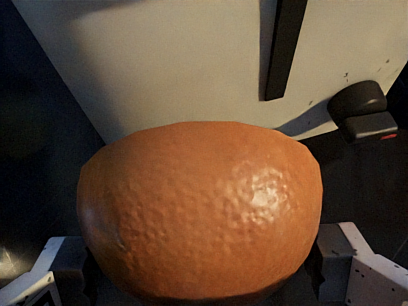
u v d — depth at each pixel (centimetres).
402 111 20.7
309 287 17.0
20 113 22.4
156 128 8.3
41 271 9.8
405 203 18.4
